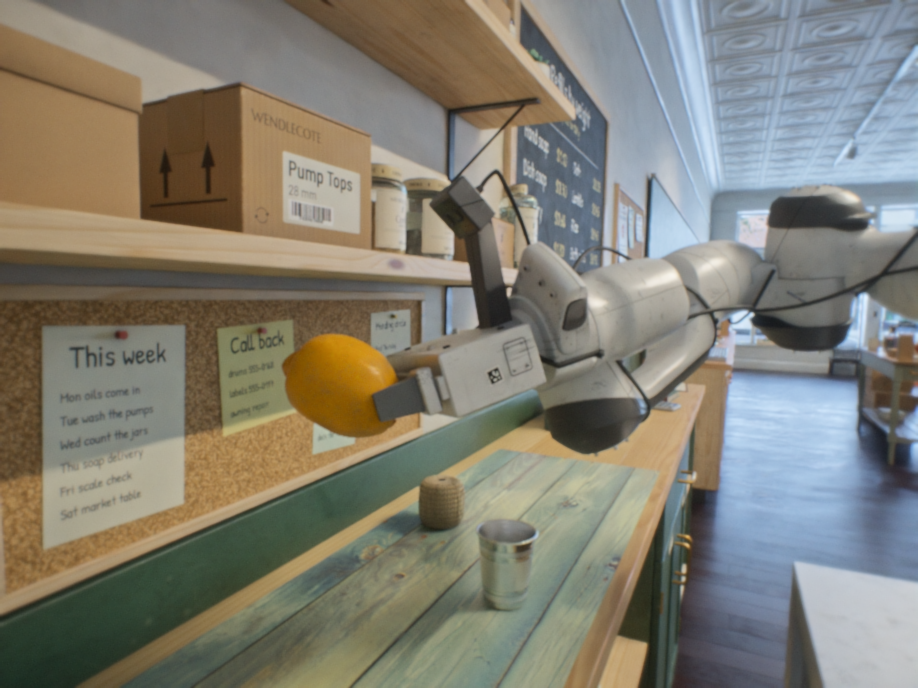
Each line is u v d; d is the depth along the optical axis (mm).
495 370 434
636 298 515
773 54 4792
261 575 771
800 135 7141
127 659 600
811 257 729
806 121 6590
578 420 584
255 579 761
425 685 567
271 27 757
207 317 677
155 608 629
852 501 3833
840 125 6724
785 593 2615
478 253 490
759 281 759
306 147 557
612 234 2824
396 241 783
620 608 727
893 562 2946
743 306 649
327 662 600
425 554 852
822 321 749
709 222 11015
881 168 8840
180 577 655
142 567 612
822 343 760
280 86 777
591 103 2256
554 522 981
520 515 1009
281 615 685
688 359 680
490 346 433
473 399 427
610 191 2728
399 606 709
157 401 623
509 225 1089
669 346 698
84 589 557
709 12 4113
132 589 603
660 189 4061
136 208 404
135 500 606
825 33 4410
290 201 543
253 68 734
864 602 675
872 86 5468
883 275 658
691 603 2514
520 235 1122
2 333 489
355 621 675
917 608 664
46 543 529
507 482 1185
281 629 656
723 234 11167
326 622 672
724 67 5103
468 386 425
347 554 847
